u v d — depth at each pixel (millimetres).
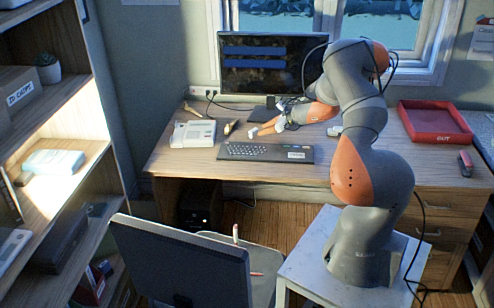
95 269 1526
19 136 989
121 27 2005
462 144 1783
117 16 1974
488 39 1860
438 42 1900
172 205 1969
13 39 1281
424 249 1366
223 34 1813
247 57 1866
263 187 2528
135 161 2513
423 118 1985
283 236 2312
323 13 1929
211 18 1917
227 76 1933
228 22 1998
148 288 1238
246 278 1007
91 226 1493
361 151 1083
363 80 1184
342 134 1164
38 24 1244
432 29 1923
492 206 1904
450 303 1928
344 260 1233
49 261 1254
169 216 1927
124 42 2051
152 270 1148
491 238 1864
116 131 2261
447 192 1584
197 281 1091
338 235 1241
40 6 1022
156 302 1404
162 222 1845
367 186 1050
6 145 954
